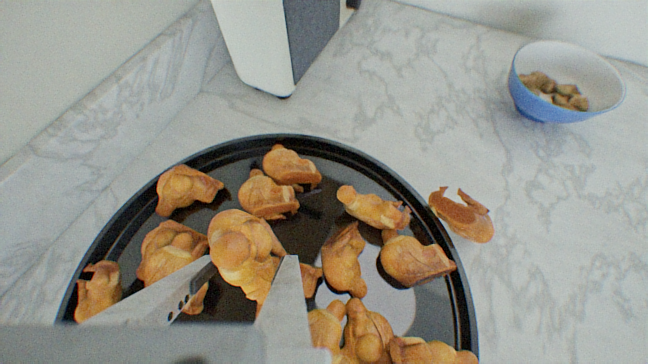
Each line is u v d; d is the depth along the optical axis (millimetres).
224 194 305
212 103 374
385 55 414
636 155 326
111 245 279
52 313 256
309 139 317
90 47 264
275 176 283
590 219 290
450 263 240
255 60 313
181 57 336
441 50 417
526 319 248
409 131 347
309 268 229
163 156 336
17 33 217
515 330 244
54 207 274
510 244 279
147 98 317
